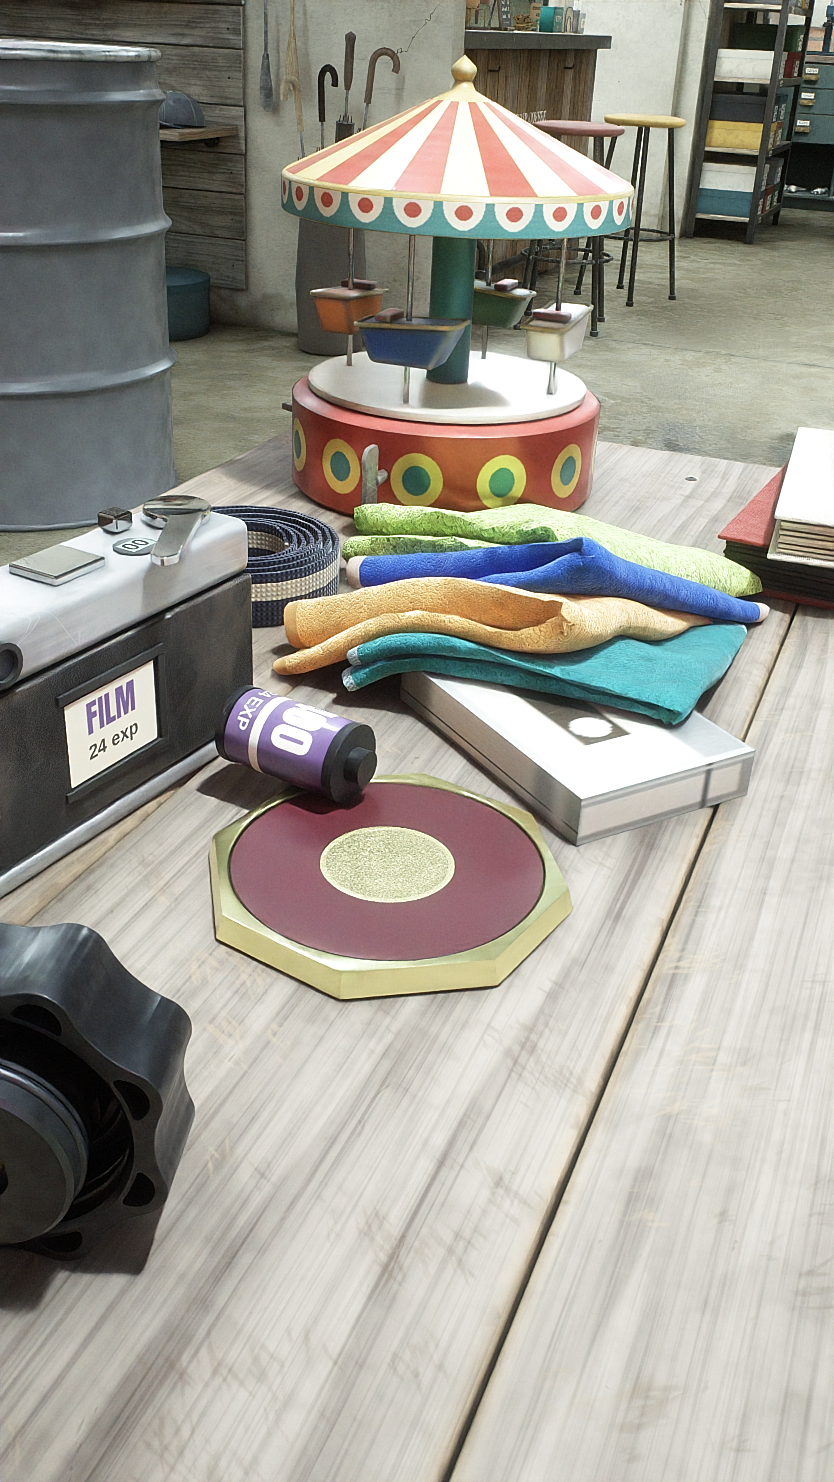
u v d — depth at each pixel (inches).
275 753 15.54
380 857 14.78
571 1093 12.05
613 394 151.82
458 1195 10.94
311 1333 9.73
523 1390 9.40
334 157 23.73
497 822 15.52
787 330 189.69
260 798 16.33
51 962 9.30
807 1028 12.98
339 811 15.58
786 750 18.04
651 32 252.07
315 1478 8.77
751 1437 9.16
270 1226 10.58
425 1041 12.57
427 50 152.28
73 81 91.58
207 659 16.31
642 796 15.89
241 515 22.72
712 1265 10.43
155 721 15.70
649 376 160.55
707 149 262.62
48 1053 9.50
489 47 169.89
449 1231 10.61
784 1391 9.49
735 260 246.86
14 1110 8.95
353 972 12.94
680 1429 9.19
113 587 14.42
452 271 25.46
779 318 197.57
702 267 237.68
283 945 13.27
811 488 22.85
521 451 24.68
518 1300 10.38
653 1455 9.02
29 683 13.70
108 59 92.57
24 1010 9.18
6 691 13.51
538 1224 10.74
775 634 21.53
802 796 16.96
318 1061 12.27
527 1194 10.98
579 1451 9.02
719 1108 11.96
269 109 160.81
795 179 337.43
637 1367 9.60
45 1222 9.40
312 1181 11.00
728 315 197.90
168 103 155.47
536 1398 9.35
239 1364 9.48
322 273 157.27
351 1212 10.74
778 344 180.73
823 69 309.37
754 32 269.88
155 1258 10.26
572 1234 10.64
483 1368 9.60
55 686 14.02
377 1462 8.89
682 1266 10.41
